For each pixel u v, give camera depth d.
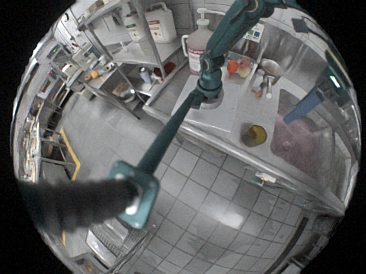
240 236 0.901
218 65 0.286
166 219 1.076
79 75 1.067
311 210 0.762
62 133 1.833
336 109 0.293
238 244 0.867
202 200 1.104
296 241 0.652
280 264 0.538
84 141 1.597
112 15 0.466
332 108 0.326
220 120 0.447
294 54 0.323
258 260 0.708
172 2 0.375
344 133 0.289
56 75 1.454
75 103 2.087
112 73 0.819
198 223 1.024
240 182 1.109
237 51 0.545
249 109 0.457
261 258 0.710
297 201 0.887
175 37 0.567
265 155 0.385
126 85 1.390
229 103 0.468
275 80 0.442
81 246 0.913
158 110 0.494
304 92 0.447
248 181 1.098
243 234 0.904
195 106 0.385
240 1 0.076
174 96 0.531
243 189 1.079
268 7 0.060
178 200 1.134
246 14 0.095
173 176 1.228
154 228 1.050
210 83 0.347
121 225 0.833
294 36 0.233
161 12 0.364
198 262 0.841
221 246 0.891
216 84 0.357
